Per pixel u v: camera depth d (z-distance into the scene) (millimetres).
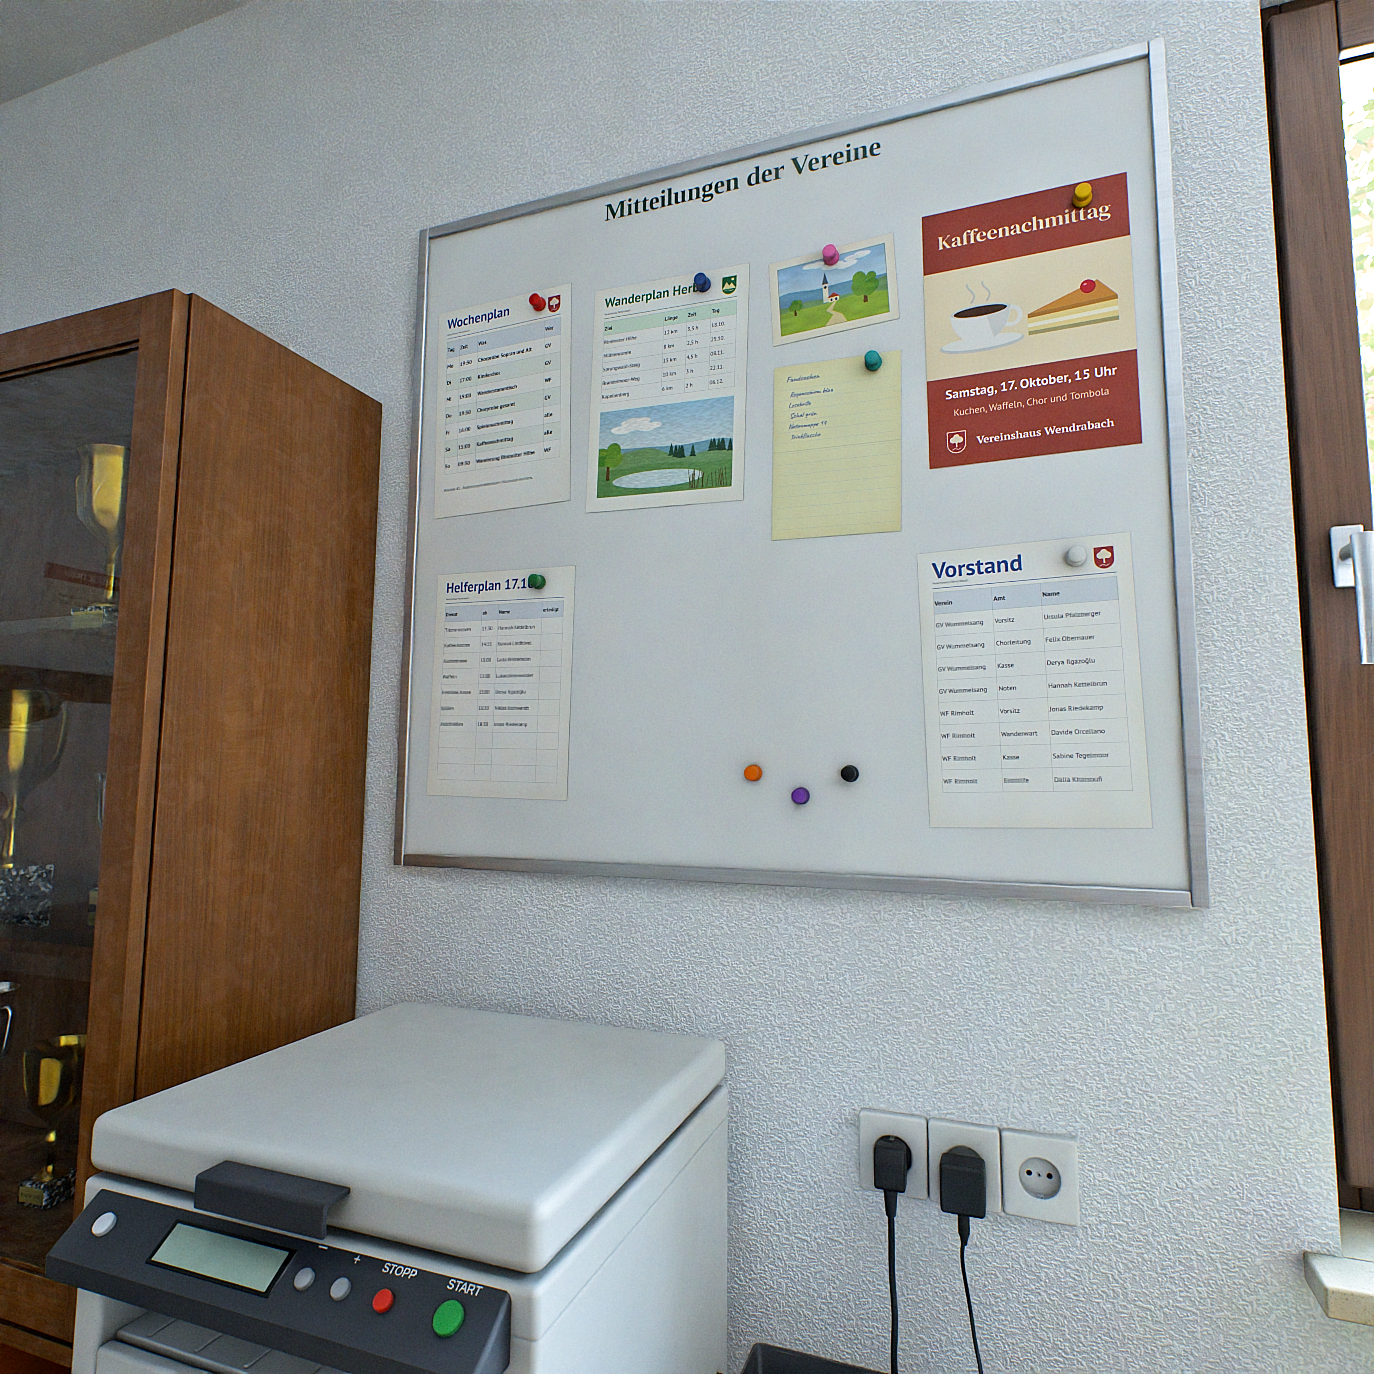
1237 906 815
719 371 1046
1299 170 927
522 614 1111
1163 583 853
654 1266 728
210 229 1408
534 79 1204
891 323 977
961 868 894
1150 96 899
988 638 906
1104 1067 841
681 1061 849
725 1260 899
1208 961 819
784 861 960
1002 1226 859
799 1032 947
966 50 989
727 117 1090
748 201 1055
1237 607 839
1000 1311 852
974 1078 881
